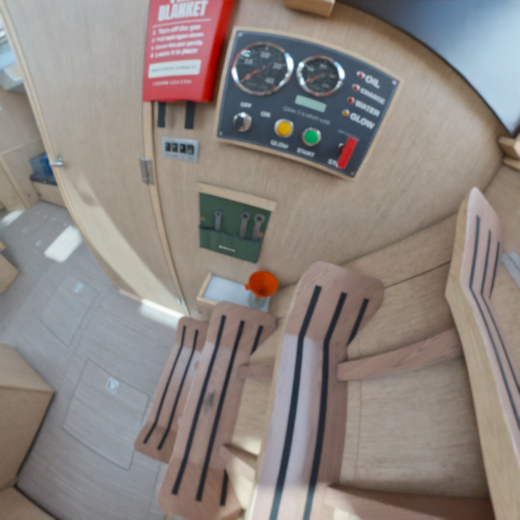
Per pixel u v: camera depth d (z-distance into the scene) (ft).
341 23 0.377
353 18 0.335
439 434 0.379
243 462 0.788
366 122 0.727
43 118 0.638
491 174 0.644
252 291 1.750
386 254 1.396
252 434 1.096
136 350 2.791
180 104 0.857
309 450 0.652
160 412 1.632
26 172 2.921
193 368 2.207
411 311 0.971
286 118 0.808
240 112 0.809
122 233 1.927
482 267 0.544
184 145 1.076
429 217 1.136
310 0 0.266
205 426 1.177
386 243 1.433
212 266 2.105
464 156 0.685
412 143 0.801
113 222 1.798
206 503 0.517
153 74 0.578
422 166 0.883
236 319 1.752
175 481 0.622
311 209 1.352
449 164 0.783
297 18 0.399
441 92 0.472
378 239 1.423
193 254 2.002
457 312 0.502
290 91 0.690
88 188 1.420
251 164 1.162
